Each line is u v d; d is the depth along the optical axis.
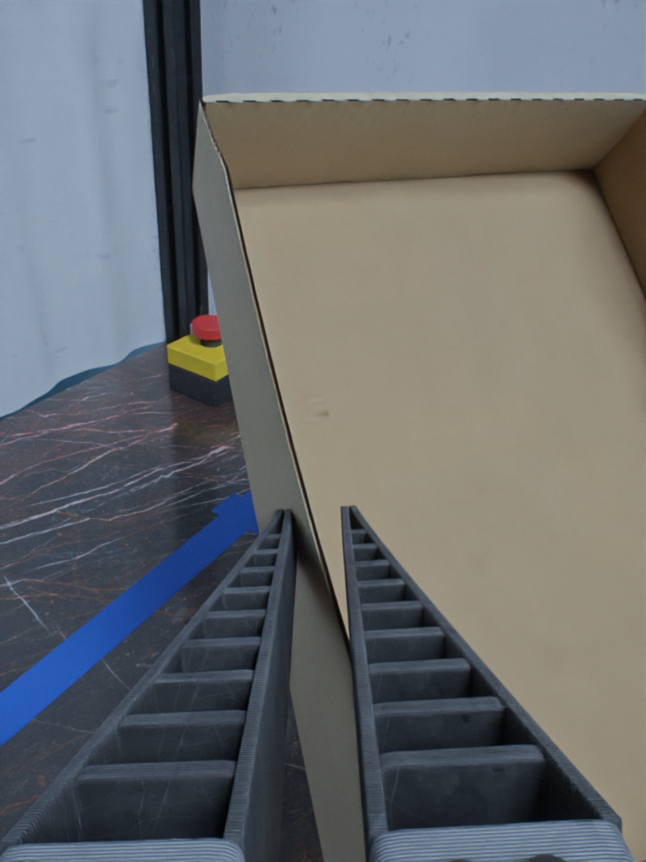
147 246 0.748
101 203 0.671
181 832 0.070
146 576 0.485
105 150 0.659
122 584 0.478
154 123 0.680
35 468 0.588
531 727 0.072
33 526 0.524
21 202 0.604
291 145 0.260
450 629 0.095
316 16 0.586
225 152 0.256
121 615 0.453
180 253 0.740
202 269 0.772
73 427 0.647
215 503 0.561
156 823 0.070
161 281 0.782
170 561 0.500
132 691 0.084
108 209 0.685
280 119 0.246
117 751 0.077
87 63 0.604
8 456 0.600
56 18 0.568
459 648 0.090
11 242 0.604
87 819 0.070
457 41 0.541
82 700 0.397
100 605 0.460
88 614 0.452
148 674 0.088
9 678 0.406
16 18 0.545
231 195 0.168
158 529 0.530
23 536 0.513
